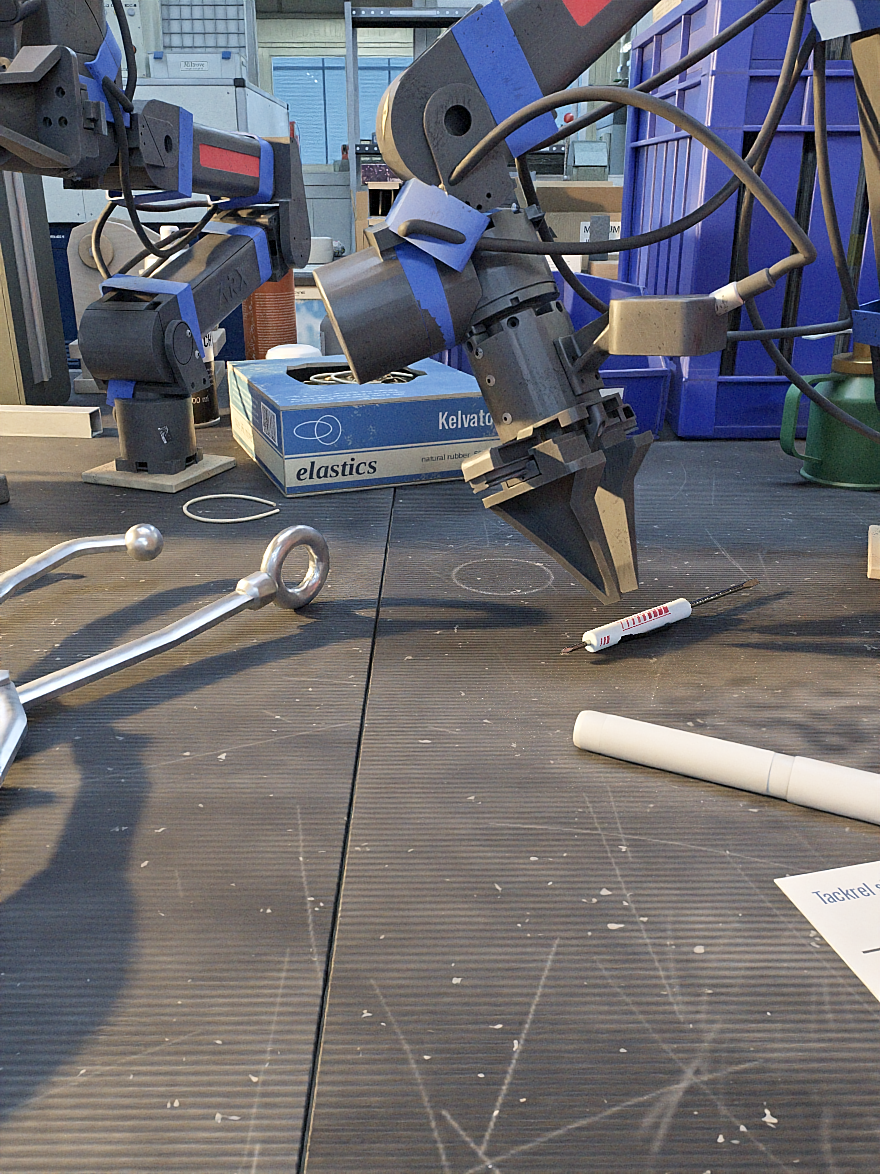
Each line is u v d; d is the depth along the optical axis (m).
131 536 0.594
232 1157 0.249
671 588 0.603
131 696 0.475
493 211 2.541
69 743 0.435
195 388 0.801
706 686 0.485
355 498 0.779
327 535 0.696
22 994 0.299
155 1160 0.248
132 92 0.681
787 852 0.363
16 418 0.969
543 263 0.506
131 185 0.743
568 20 0.460
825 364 0.937
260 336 1.191
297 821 0.381
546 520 0.525
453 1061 0.276
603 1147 0.251
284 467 0.770
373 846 0.367
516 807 0.390
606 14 0.462
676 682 0.488
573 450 0.487
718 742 0.402
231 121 4.517
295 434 0.763
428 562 0.646
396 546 0.674
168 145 0.743
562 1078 0.271
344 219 6.263
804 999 0.297
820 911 0.332
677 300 0.449
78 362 4.949
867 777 0.376
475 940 0.321
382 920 0.329
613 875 0.351
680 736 0.407
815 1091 0.267
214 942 0.320
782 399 0.949
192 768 0.416
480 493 0.792
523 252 0.484
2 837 0.372
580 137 5.639
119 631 0.545
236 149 0.865
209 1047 0.281
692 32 0.932
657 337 0.459
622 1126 0.257
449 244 0.474
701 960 0.312
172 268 0.849
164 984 0.303
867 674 0.496
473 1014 0.292
